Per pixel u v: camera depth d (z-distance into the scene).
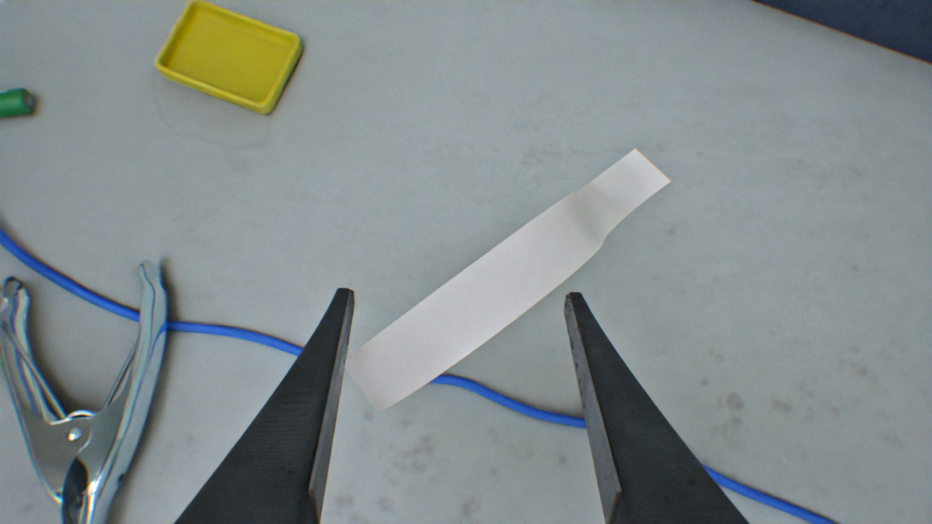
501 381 0.373
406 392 0.195
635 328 0.384
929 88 0.430
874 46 0.436
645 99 0.419
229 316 0.375
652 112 0.417
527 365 0.376
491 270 0.186
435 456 0.362
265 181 0.395
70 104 0.402
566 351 0.379
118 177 0.392
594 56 0.425
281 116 0.406
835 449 0.372
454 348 0.186
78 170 0.392
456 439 0.364
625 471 0.153
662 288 0.390
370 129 0.406
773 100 0.423
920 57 0.432
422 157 0.403
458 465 0.361
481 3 0.431
